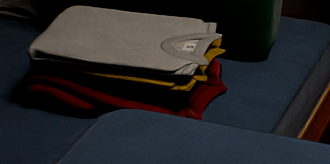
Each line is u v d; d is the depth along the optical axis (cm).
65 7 126.9
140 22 114.1
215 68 115.4
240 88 114.8
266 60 123.1
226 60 122.6
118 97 104.6
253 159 53.1
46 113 107.3
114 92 105.4
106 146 54.8
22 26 134.5
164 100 104.5
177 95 107.3
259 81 116.9
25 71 118.7
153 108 102.8
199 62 103.3
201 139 55.6
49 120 105.7
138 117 58.7
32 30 133.0
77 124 104.8
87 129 58.2
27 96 109.4
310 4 322.6
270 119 107.8
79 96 106.0
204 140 55.5
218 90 112.3
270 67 121.0
